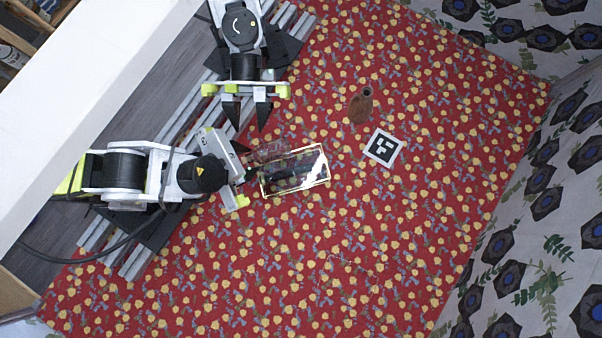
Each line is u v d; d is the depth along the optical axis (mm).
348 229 837
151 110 1836
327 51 937
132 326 796
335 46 940
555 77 880
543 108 896
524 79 914
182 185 467
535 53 849
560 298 494
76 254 831
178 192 470
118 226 798
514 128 886
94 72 131
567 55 803
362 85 915
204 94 600
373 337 785
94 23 135
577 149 665
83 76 131
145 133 1810
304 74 924
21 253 1687
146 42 136
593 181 571
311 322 793
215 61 884
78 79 130
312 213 846
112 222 800
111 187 426
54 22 1487
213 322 796
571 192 607
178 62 1894
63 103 128
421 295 803
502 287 634
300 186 800
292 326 792
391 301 801
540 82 912
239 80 577
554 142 761
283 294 807
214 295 808
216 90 616
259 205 851
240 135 890
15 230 129
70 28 135
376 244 828
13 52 1442
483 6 815
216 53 889
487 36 888
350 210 846
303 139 886
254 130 892
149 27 135
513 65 923
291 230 838
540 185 713
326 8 965
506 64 924
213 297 807
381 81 917
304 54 936
